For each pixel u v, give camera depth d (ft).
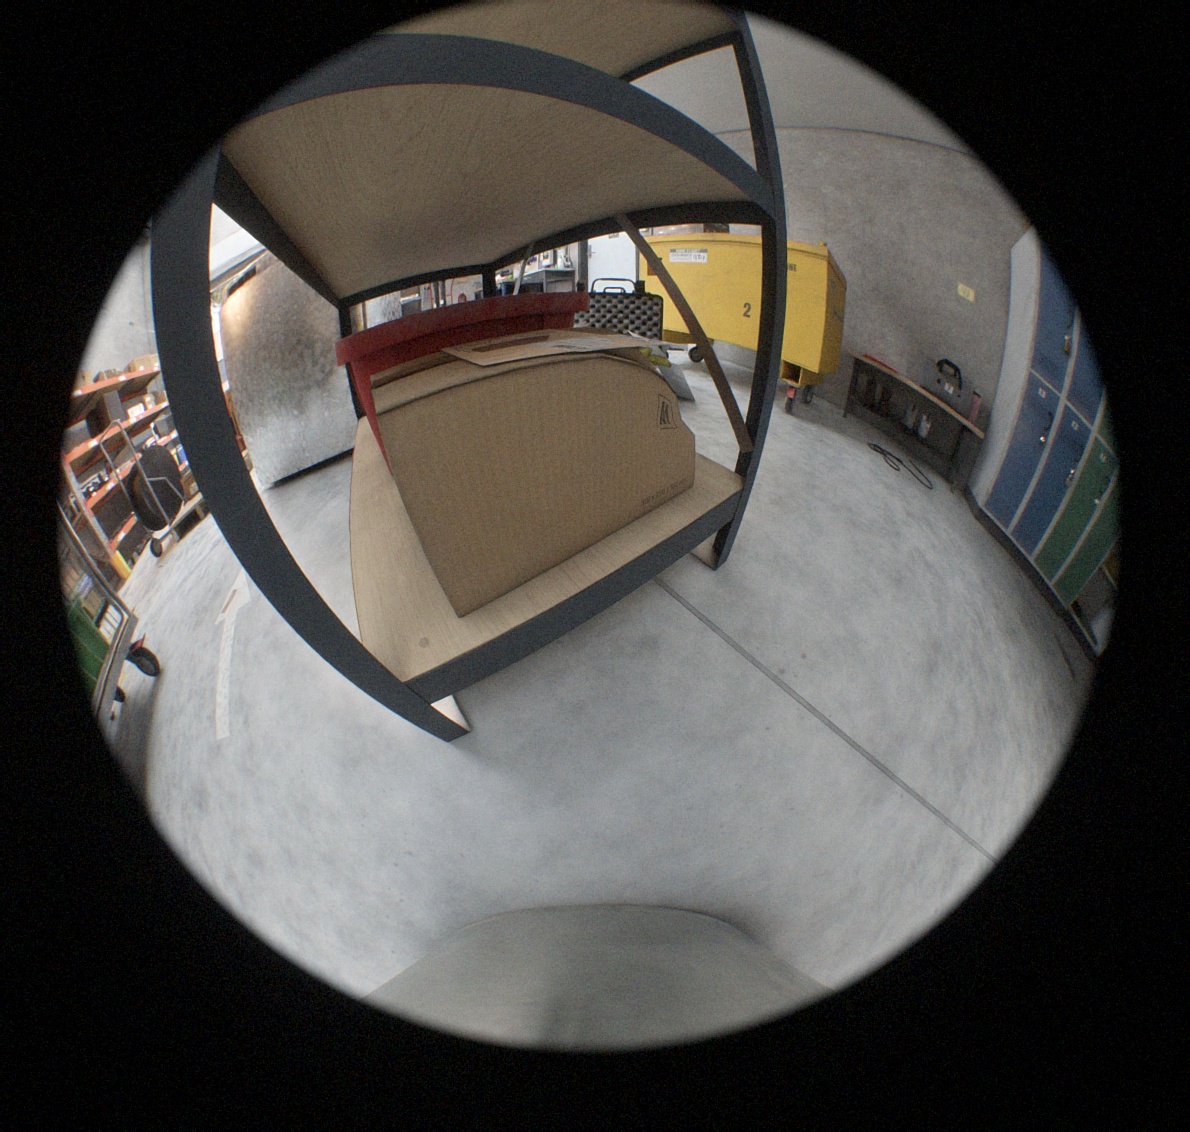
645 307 3.632
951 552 1.460
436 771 0.774
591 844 0.593
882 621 1.160
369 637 0.699
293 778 0.452
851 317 3.599
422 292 10.639
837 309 2.781
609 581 0.939
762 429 1.110
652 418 0.924
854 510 2.019
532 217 1.051
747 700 1.020
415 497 0.545
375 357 0.935
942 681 0.652
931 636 0.931
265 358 1.504
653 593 1.503
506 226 1.151
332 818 0.400
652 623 1.368
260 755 0.425
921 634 0.979
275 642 1.016
